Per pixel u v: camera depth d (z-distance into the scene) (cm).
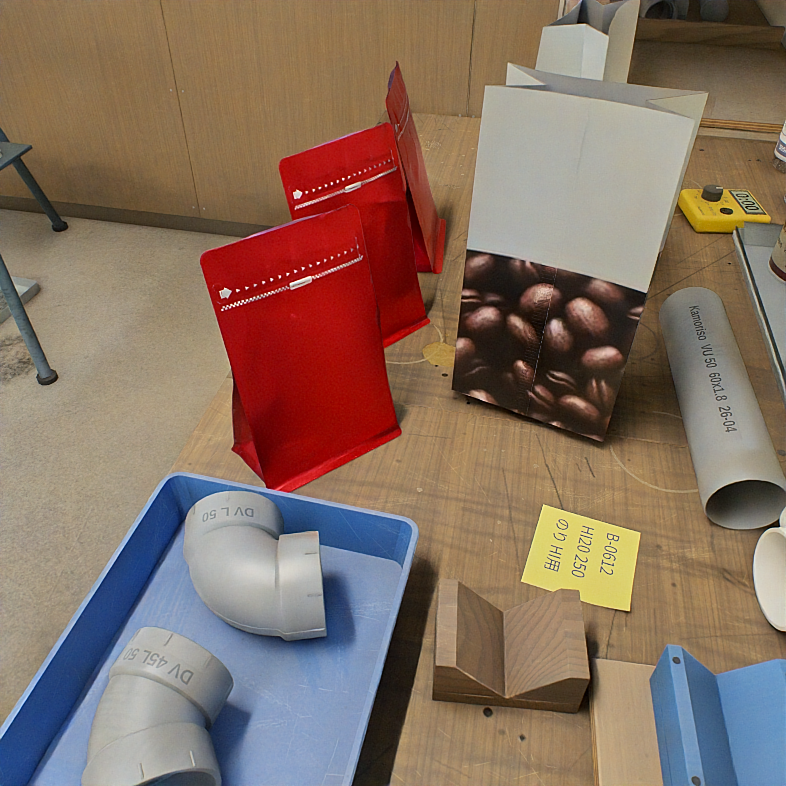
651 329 74.3
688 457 60.8
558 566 52.5
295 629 44.2
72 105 235.1
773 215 93.0
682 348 64.6
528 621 46.3
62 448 177.7
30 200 264.1
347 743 42.7
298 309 53.1
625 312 53.7
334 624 48.5
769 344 69.1
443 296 78.6
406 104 77.3
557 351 58.1
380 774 41.8
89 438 180.3
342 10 198.6
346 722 43.6
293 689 45.1
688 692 39.6
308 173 61.1
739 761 39.2
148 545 50.9
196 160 238.7
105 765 35.7
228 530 46.5
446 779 41.6
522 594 50.8
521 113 49.2
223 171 239.2
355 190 64.5
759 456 52.9
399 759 42.4
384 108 214.0
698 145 109.5
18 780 40.2
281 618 43.7
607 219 50.9
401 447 61.4
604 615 49.6
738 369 60.7
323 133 223.1
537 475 59.2
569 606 45.0
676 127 45.3
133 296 227.3
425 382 67.8
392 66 205.6
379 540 51.6
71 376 198.1
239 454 60.4
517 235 54.4
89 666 45.5
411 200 79.0
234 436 59.5
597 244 52.2
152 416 186.4
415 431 62.9
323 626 44.4
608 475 59.2
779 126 113.8
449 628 43.8
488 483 58.5
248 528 46.9
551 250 53.9
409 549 48.1
